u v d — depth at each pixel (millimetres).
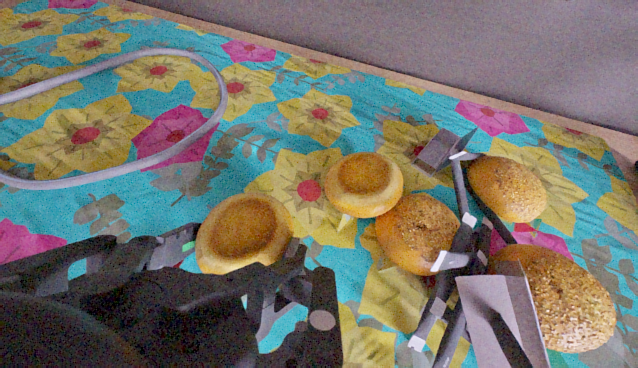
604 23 239
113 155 222
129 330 61
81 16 373
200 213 194
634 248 204
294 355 67
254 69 321
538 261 153
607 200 233
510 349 109
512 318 130
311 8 331
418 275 175
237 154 233
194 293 68
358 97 302
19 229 176
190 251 151
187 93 282
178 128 248
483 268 163
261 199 169
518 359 103
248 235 150
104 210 190
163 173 214
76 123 242
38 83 259
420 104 302
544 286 144
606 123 312
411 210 172
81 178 195
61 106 254
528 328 127
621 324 168
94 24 361
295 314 157
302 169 228
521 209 184
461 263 130
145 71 301
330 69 335
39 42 322
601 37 248
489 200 194
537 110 315
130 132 240
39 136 228
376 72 341
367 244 184
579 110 311
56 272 89
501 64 301
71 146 224
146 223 186
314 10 332
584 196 234
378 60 357
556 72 287
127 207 193
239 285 80
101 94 270
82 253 98
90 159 217
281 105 281
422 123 281
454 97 318
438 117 290
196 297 67
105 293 64
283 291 112
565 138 284
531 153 264
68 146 224
